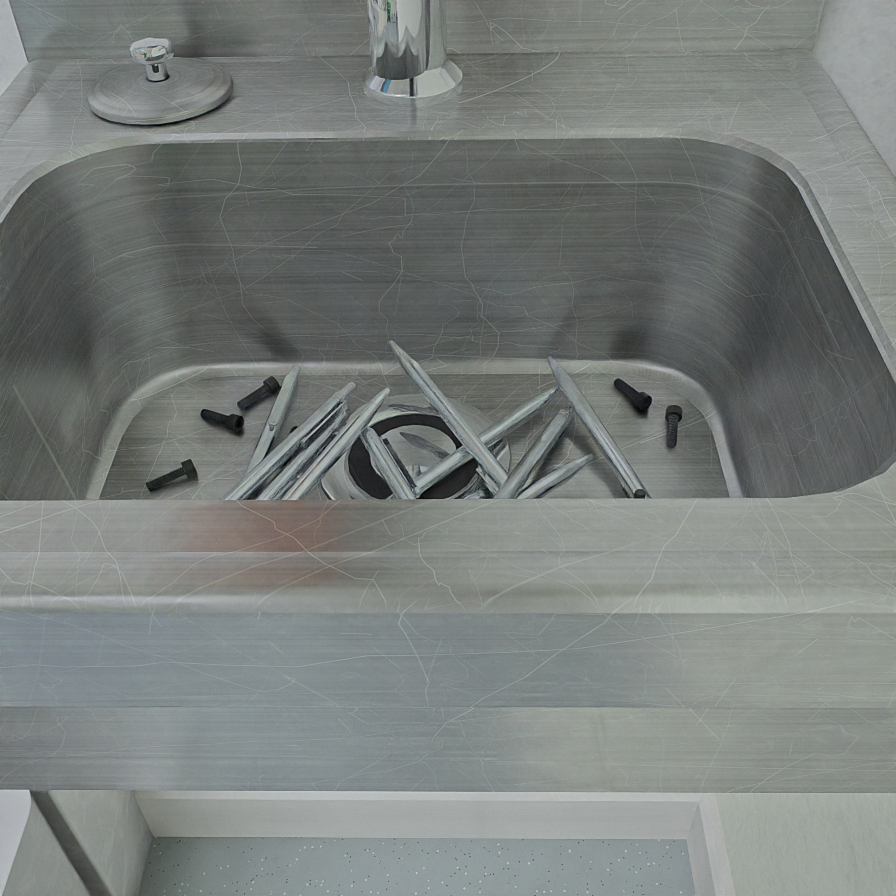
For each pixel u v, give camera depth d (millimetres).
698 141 431
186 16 484
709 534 259
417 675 264
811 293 377
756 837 873
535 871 1064
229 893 1054
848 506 265
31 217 414
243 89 470
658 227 458
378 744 293
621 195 449
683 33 486
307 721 285
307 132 436
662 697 270
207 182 449
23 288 404
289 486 439
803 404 378
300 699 273
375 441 436
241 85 474
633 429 470
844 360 344
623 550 255
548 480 422
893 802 589
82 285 450
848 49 506
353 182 448
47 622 250
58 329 431
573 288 479
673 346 490
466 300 484
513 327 493
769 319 420
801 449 377
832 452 349
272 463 438
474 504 268
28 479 396
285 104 457
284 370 507
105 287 462
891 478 272
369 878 1063
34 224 416
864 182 391
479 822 1067
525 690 268
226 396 494
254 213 458
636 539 258
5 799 797
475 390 493
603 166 441
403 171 444
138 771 306
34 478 401
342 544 259
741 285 446
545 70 479
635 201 451
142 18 485
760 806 861
